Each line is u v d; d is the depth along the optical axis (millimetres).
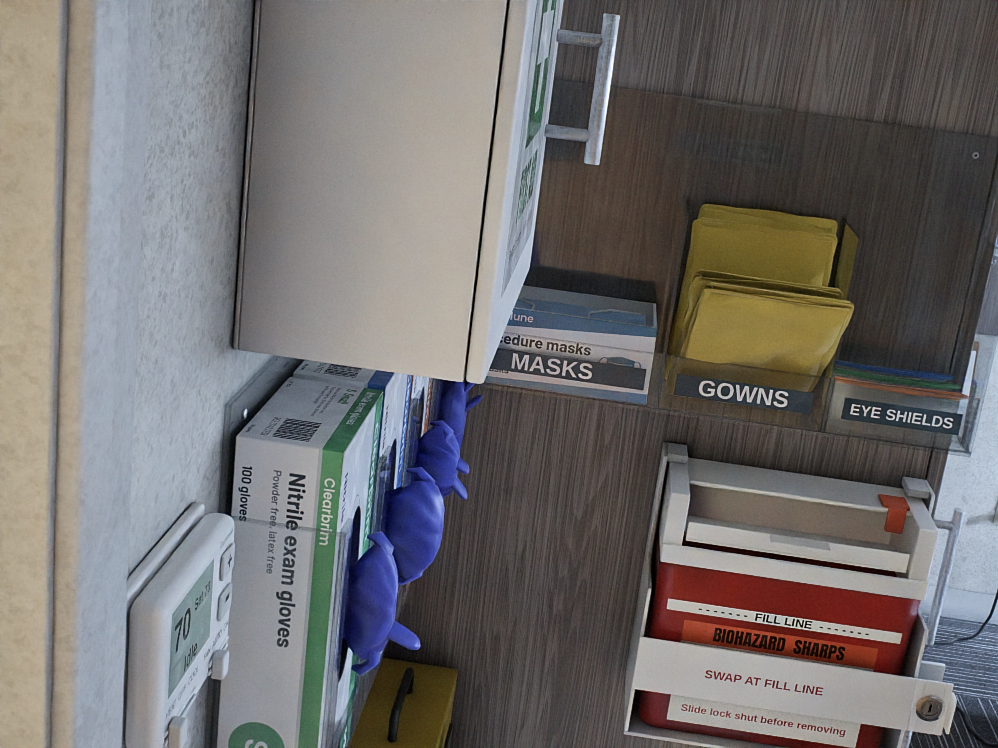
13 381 525
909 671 1392
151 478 666
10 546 546
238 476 796
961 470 4233
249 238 759
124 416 572
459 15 713
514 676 1570
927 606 4367
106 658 592
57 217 507
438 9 714
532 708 1579
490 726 1591
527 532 1518
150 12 534
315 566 808
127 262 549
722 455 1470
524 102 772
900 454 1450
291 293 765
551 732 1586
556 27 966
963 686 3926
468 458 1500
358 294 762
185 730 662
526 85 768
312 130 738
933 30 1326
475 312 758
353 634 876
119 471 575
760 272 1339
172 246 647
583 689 1566
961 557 4313
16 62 490
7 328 519
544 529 1515
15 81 492
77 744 580
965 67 1333
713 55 1354
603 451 1482
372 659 879
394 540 991
